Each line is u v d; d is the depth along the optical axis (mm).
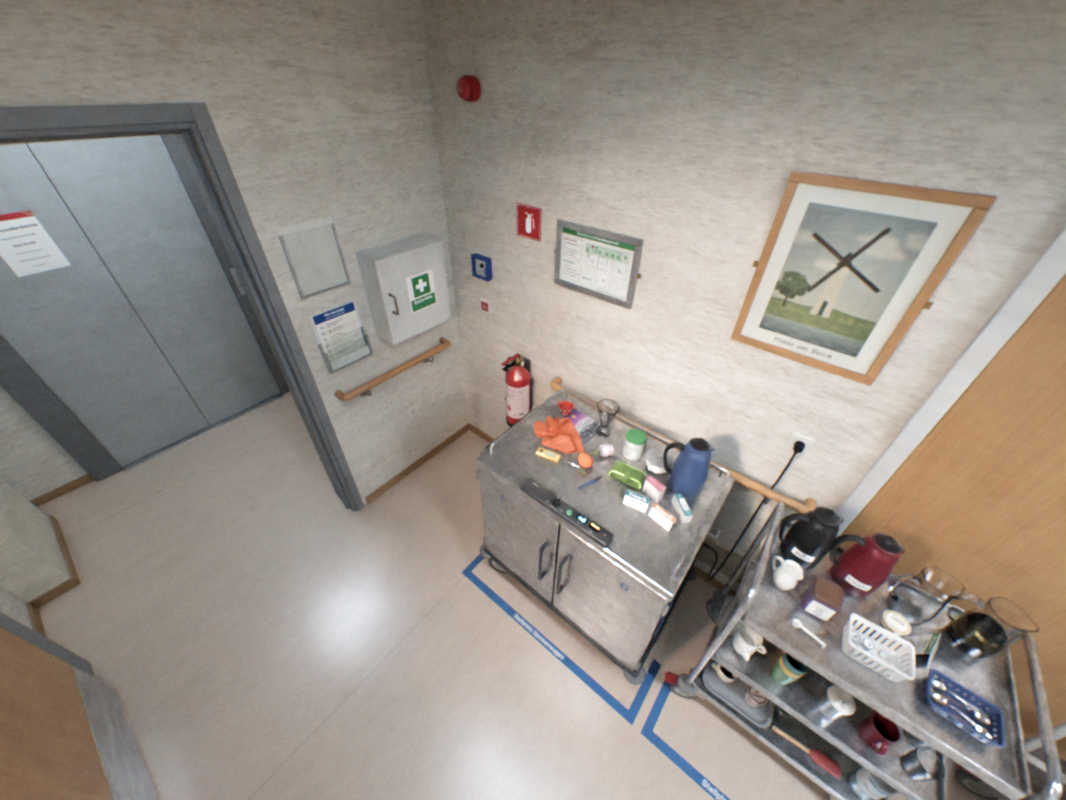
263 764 1662
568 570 1673
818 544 1391
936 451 1301
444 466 2937
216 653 1970
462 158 1985
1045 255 964
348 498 2530
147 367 2736
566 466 1711
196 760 1666
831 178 1150
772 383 1550
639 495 1532
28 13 1014
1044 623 1338
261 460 2937
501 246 2099
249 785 1612
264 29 1367
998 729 1099
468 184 2040
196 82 1291
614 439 1845
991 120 940
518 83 1622
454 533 2513
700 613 2175
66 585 2168
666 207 1489
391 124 1821
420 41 1777
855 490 1512
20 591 2036
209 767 1651
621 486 1635
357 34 1582
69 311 2350
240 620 2089
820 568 1480
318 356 1990
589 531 1440
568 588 1752
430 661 1966
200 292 2801
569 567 1655
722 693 1712
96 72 1131
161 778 1622
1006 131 934
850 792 1486
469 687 1887
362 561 2356
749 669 1502
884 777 1276
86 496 2658
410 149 1938
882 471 1421
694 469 1506
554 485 1630
